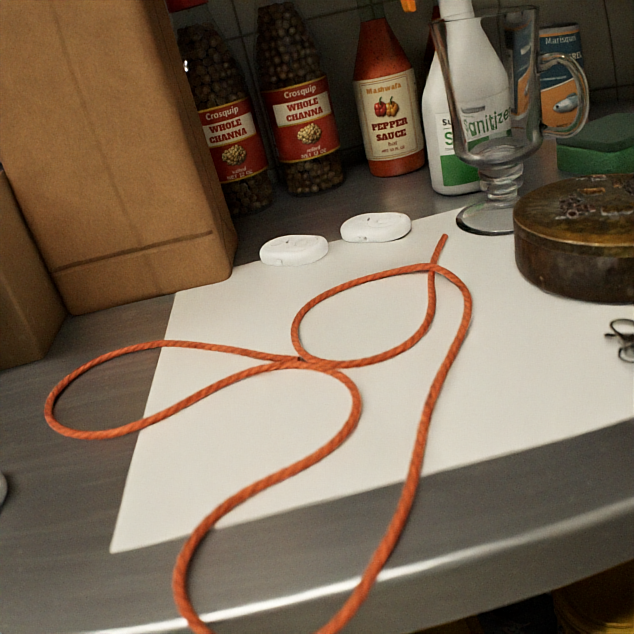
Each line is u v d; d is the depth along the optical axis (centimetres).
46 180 40.9
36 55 36.7
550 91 56.5
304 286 40.9
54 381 37.2
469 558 19.4
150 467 27.2
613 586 62.9
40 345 40.3
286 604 19.5
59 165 40.4
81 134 39.5
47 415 32.7
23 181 40.7
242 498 23.6
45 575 22.5
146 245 43.5
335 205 55.8
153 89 38.2
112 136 39.6
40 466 29.3
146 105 38.7
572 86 56.1
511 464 22.4
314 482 23.9
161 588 21.0
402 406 26.9
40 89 37.8
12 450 31.2
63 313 45.8
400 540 20.6
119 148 40.1
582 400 24.5
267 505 23.4
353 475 23.7
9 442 32.0
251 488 23.8
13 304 38.3
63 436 31.3
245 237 53.6
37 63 37.0
